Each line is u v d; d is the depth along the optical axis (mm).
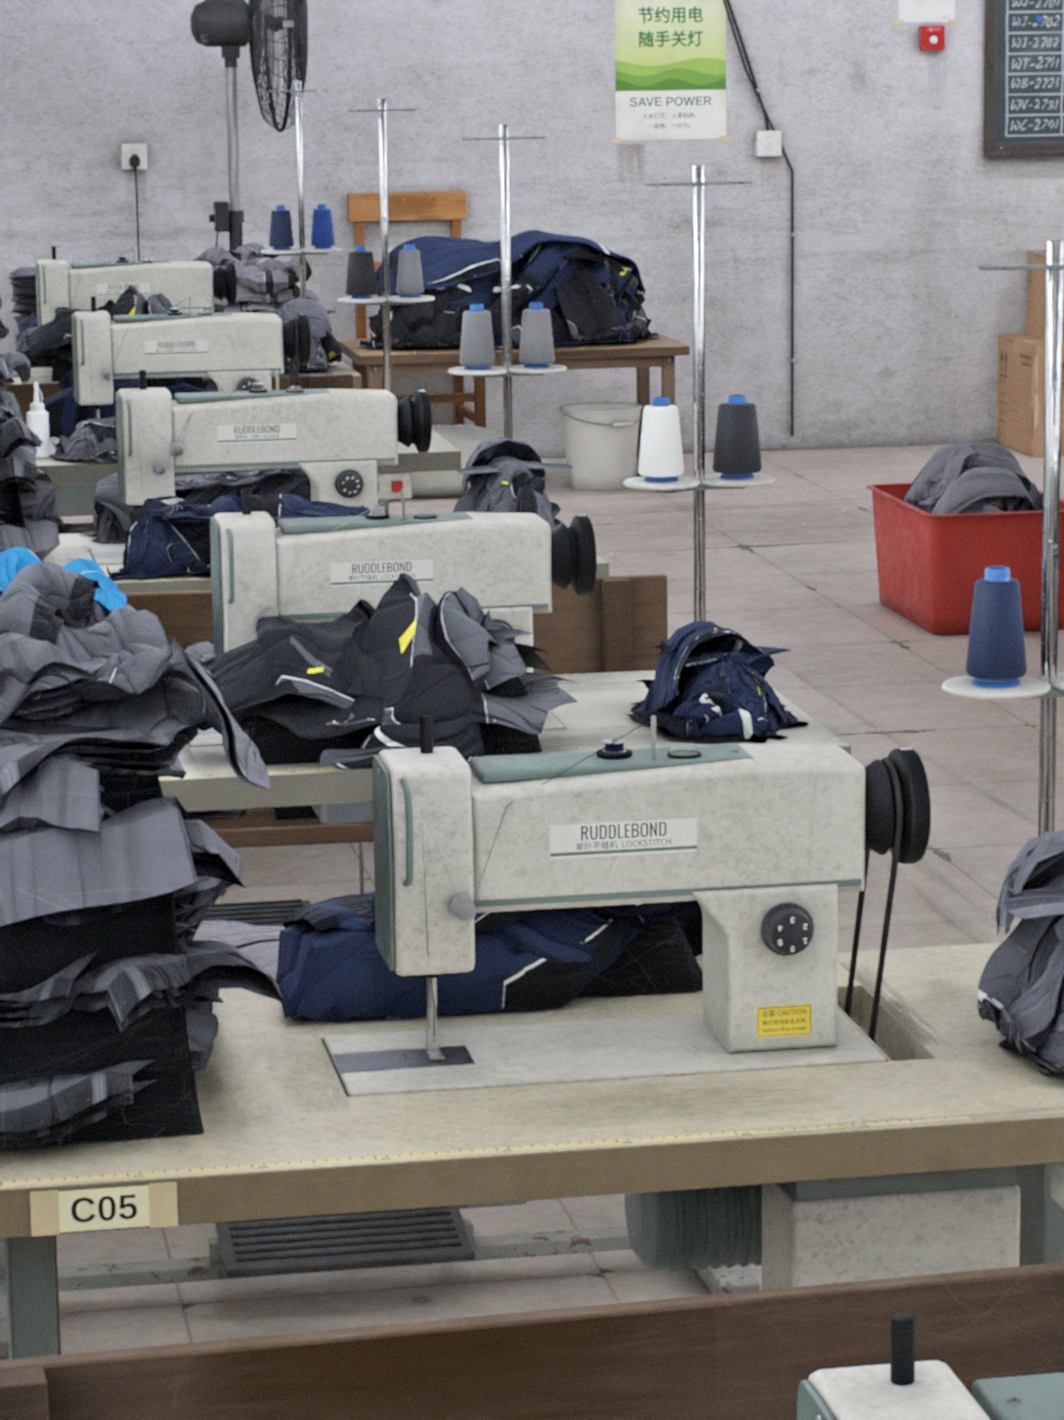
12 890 2939
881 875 7026
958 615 9549
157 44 12670
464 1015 3394
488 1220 5101
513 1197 2997
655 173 13069
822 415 13349
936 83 13192
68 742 3016
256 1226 4773
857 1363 2514
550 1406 2469
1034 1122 3068
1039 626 9598
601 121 12999
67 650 3179
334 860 7199
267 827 5489
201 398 6079
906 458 13062
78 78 12643
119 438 6079
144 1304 4793
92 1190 2931
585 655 5499
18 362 6137
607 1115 3091
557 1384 2467
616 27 12944
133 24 12642
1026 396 13089
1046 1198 3375
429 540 4649
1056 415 3473
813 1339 2503
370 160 12878
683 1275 4876
